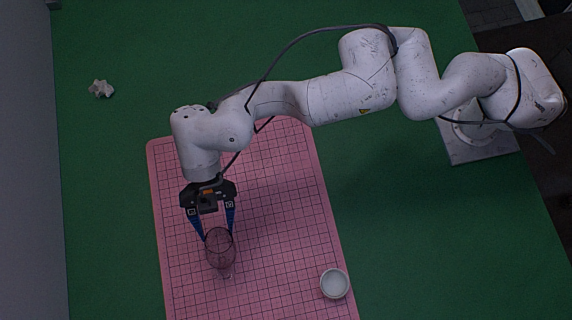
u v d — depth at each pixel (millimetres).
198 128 786
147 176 1196
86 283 1105
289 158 1211
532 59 939
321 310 1083
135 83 1289
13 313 865
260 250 1130
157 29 1349
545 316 1082
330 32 1347
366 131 1241
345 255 1129
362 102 754
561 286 1105
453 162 1196
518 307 1089
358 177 1197
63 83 1288
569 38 2370
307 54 1322
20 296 900
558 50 2345
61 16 1364
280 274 1110
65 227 1151
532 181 1194
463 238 1144
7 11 1103
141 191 1183
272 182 1189
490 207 1170
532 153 2156
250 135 786
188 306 1085
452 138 1219
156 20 1360
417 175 1199
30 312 922
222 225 1151
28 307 919
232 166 1203
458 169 1205
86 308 1086
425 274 1114
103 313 1082
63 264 1107
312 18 1364
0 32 1047
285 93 827
